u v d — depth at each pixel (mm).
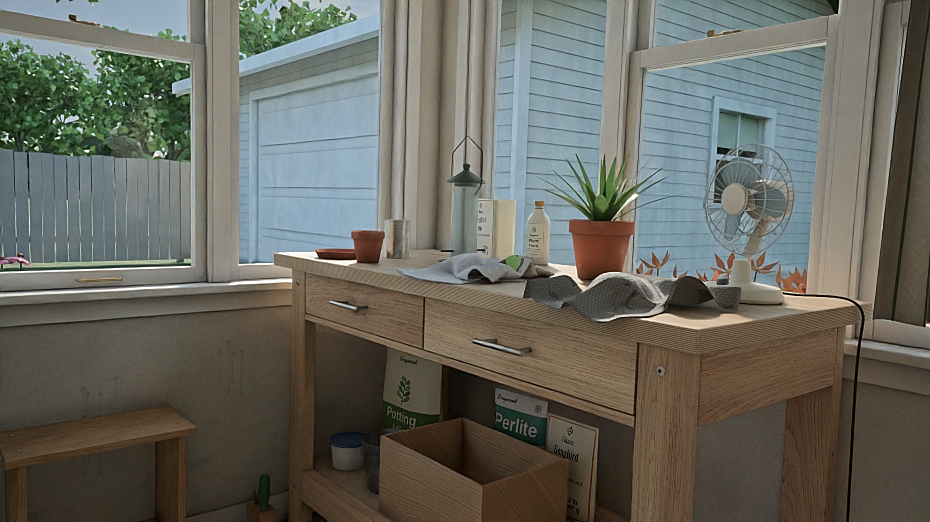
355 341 2344
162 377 1956
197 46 1972
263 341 2136
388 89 2400
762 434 1596
